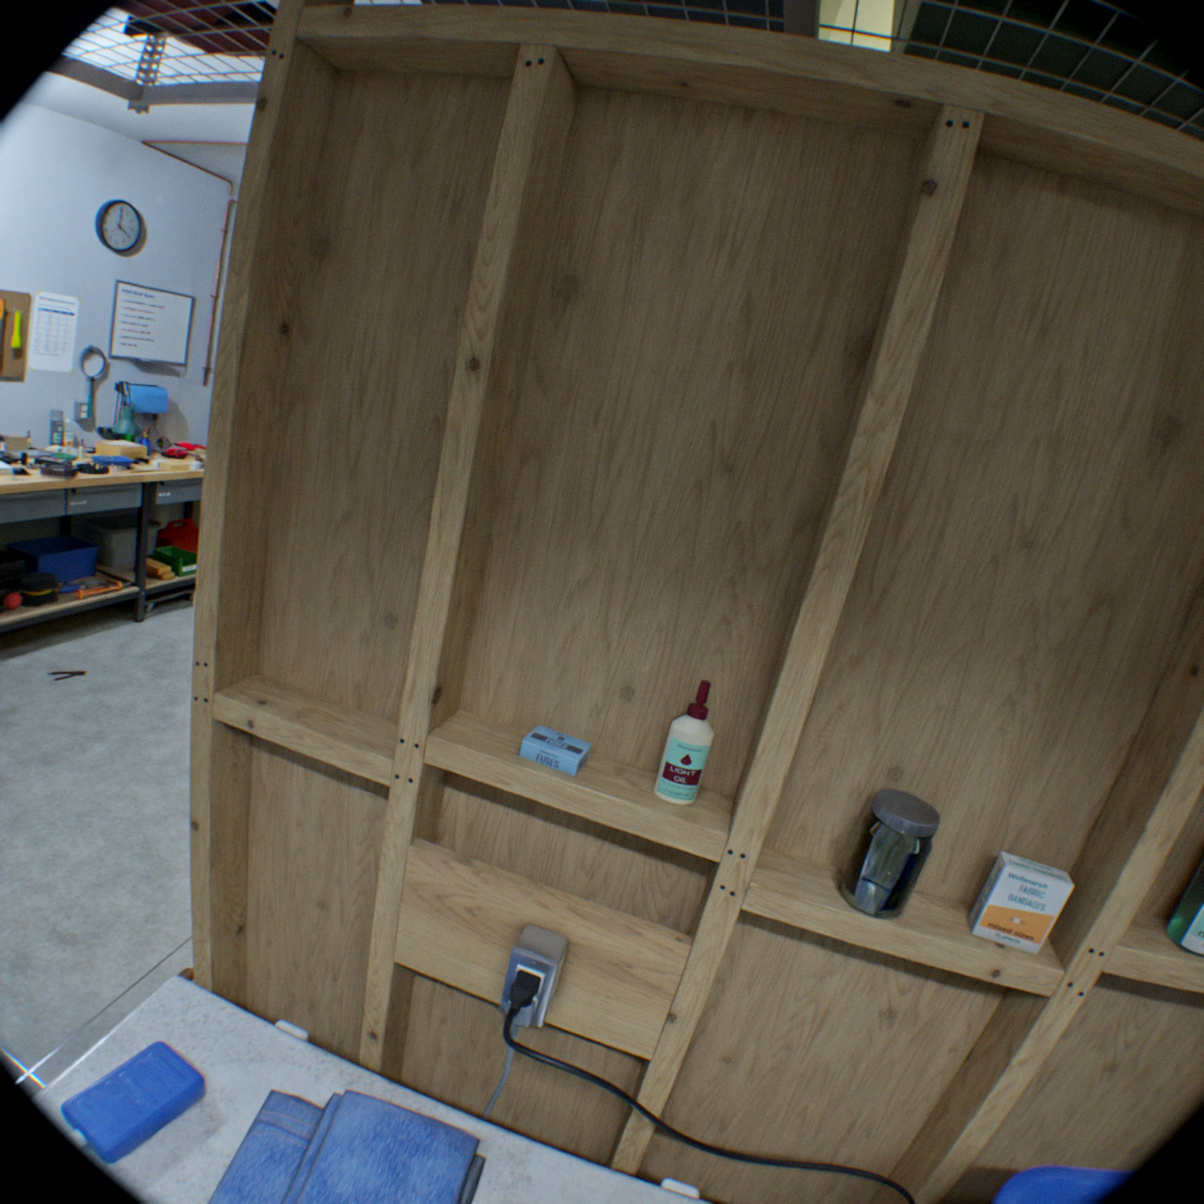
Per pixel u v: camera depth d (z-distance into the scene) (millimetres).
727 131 665
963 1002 804
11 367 3153
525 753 794
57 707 2721
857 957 823
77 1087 653
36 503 2879
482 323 676
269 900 1034
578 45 599
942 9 703
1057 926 726
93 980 1596
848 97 581
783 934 839
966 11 681
